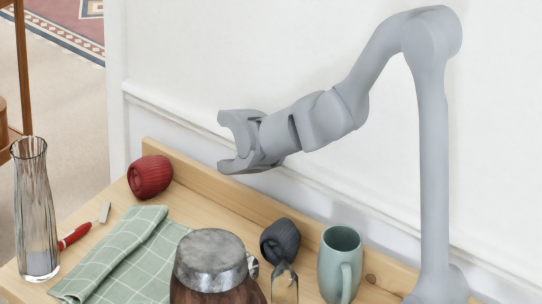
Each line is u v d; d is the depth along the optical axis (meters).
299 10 1.571
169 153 1.831
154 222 1.708
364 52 1.364
